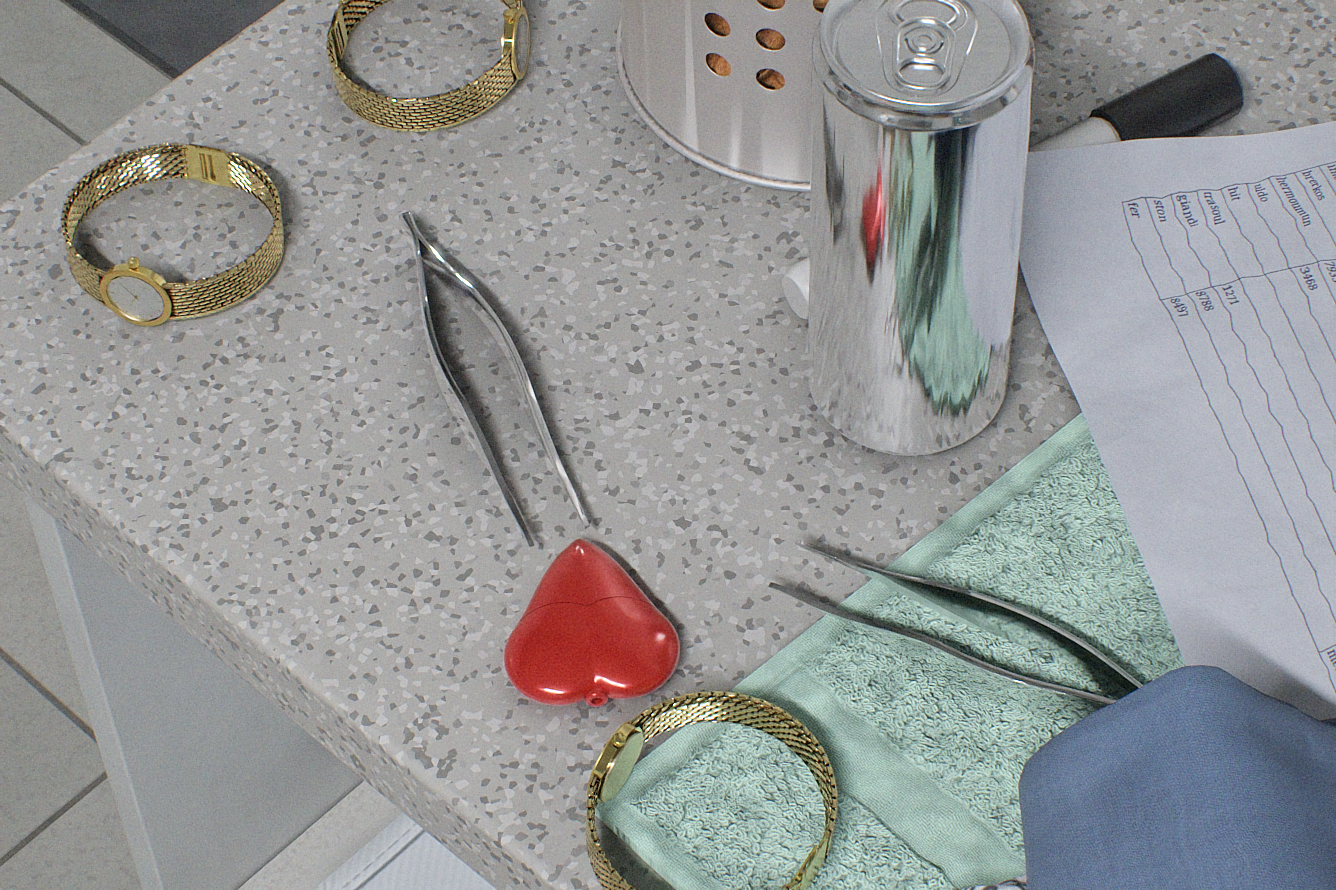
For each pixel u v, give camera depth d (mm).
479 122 918
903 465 836
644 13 884
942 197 755
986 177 755
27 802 1780
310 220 897
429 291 879
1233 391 841
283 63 936
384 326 871
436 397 855
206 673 1101
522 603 812
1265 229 879
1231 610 797
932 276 776
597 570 804
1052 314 865
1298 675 784
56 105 2124
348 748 807
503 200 899
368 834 1213
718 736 780
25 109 2123
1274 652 789
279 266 886
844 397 824
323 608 813
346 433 848
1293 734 712
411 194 902
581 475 837
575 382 857
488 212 896
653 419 848
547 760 782
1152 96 891
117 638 1047
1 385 863
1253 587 801
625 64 924
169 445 848
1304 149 900
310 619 811
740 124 885
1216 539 811
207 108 926
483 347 865
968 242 770
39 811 1777
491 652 803
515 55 915
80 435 851
